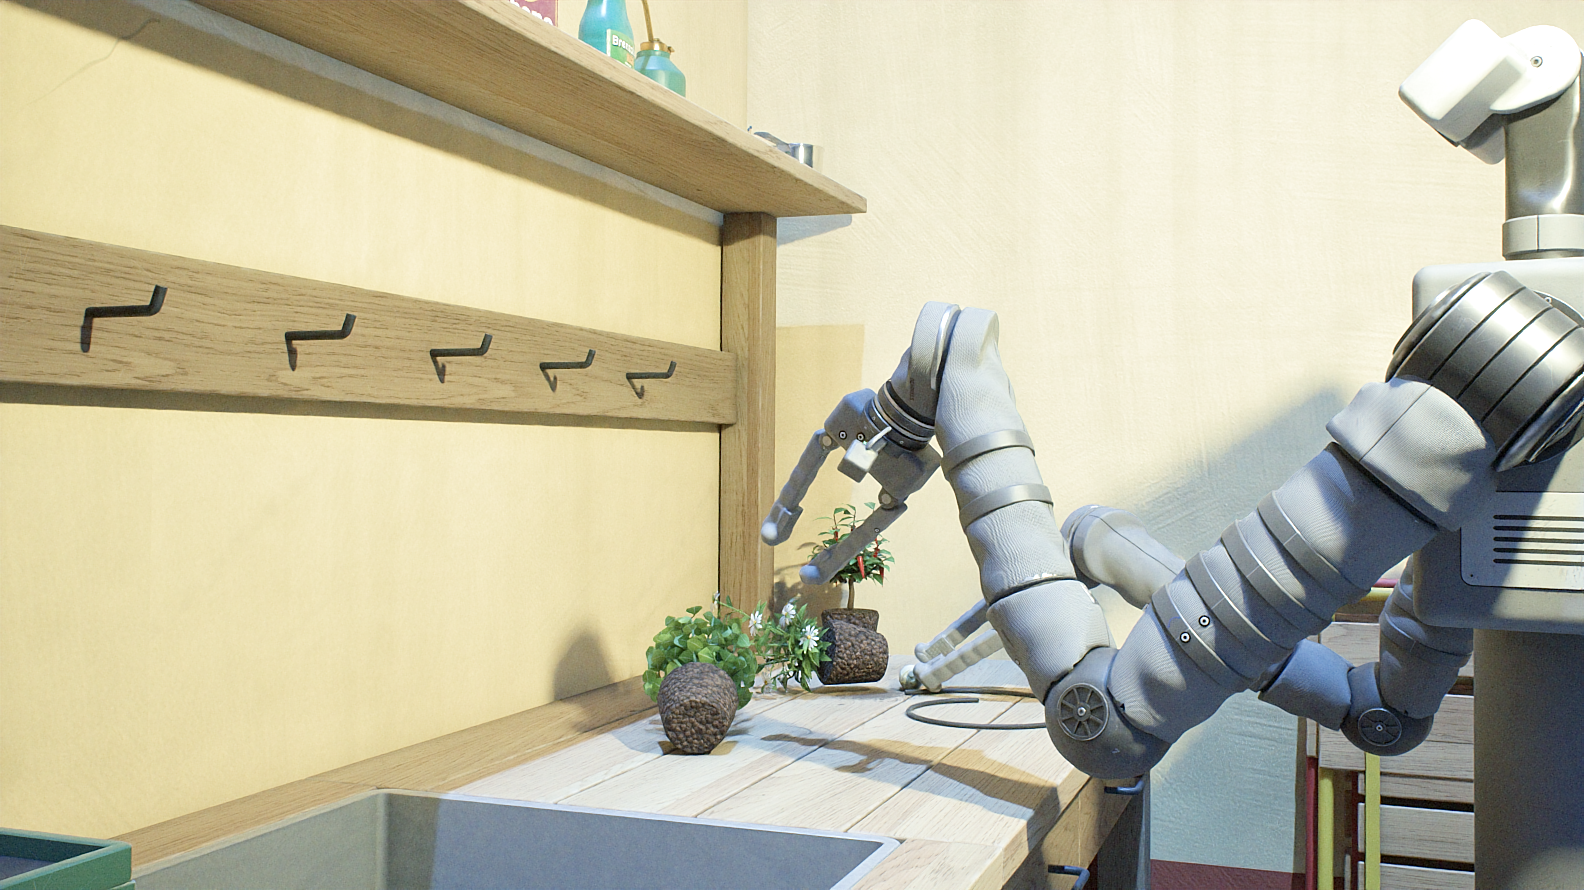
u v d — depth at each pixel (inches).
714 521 81.47
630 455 71.84
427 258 55.87
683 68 77.72
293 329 46.92
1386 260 74.16
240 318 44.66
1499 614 42.13
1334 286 74.95
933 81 82.30
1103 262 78.88
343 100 51.16
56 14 39.70
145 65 42.66
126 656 41.96
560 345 63.02
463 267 58.16
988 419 47.35
